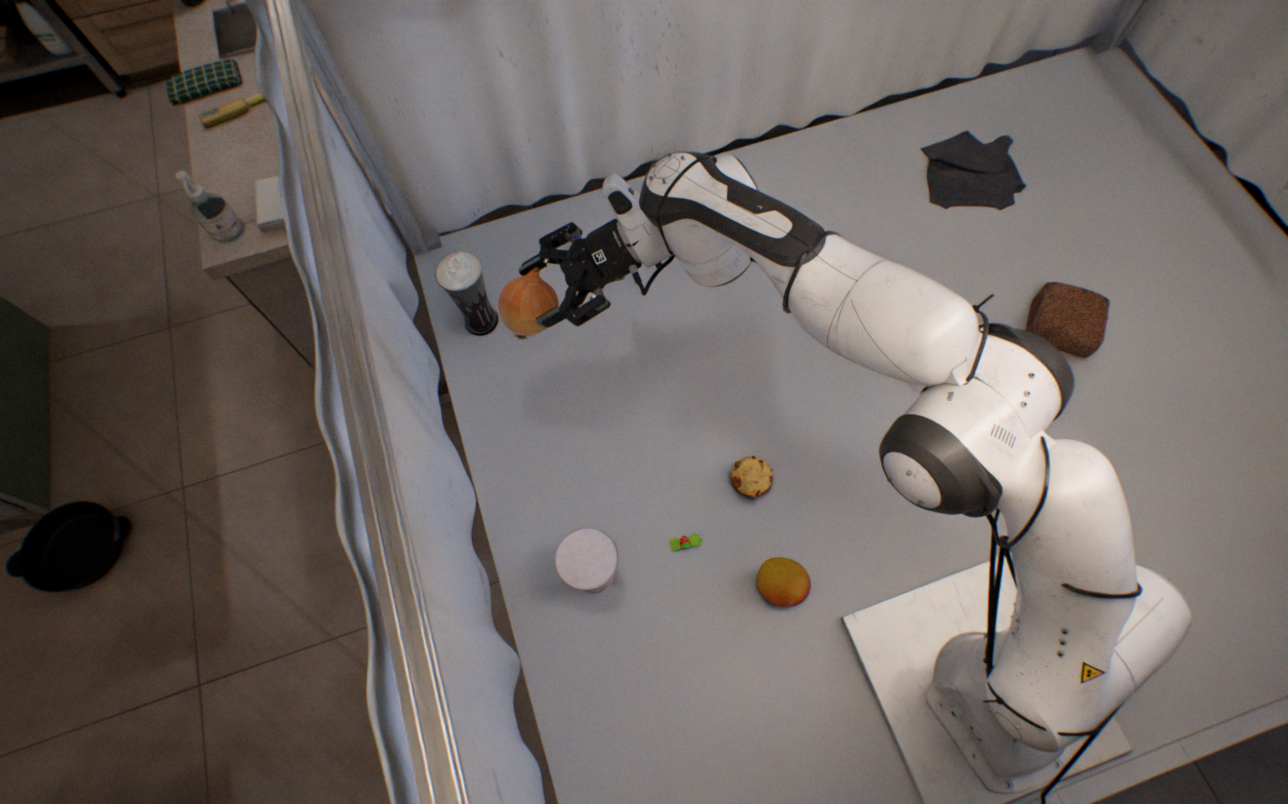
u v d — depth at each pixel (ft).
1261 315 4.688
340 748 6.549
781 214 2.607
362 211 4.006
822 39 4.777
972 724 3.562
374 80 3.992
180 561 7.278
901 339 2.338
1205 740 3.719
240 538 7.357
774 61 4.838
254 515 7.452
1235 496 4.214
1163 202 5.067
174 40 9.502
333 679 6.790
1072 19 5.462
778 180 5.227
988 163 5.151
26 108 9.839
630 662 3.932
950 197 5.125
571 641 3.983
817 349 4.669
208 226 4.980
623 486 4.333
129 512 7.500
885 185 5.186
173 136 9.583
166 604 7.109
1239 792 6.241
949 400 2.355
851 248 2.557
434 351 7.159
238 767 6.509
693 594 4.069
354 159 4.221
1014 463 2.316
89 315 8.486
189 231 8.943
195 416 7.922
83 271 8.740
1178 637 2.709
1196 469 4.285
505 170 4.895
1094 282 4.819
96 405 8.009
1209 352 4.591
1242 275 4.812
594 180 5.879
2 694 6.817
